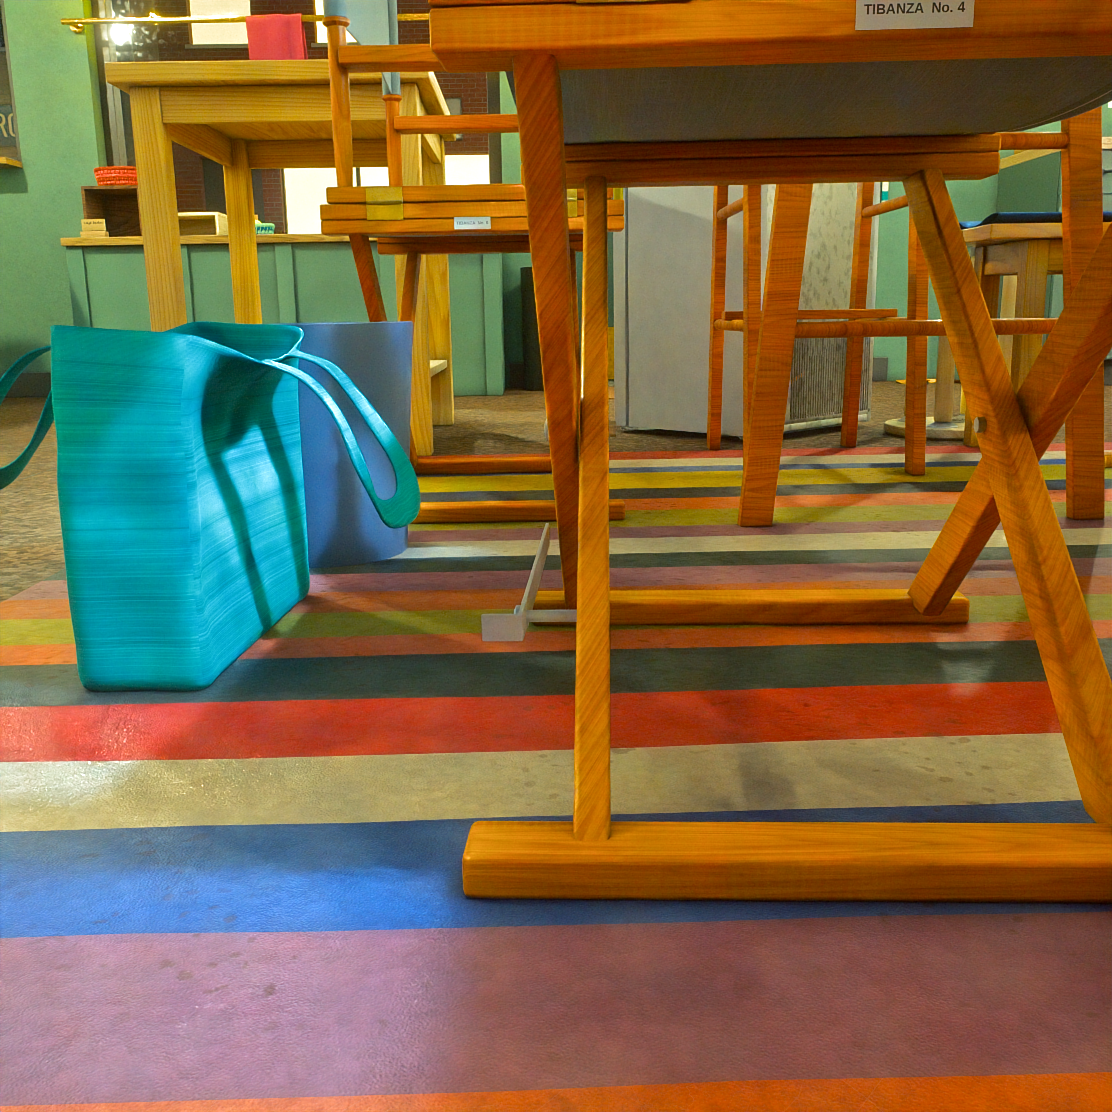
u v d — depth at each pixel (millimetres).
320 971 511
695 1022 470
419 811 675
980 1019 469
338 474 1315
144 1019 478
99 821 669
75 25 4233
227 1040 463
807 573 1269
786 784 705
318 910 564
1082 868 552
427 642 1025
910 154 963
